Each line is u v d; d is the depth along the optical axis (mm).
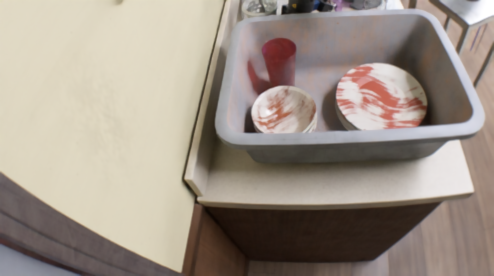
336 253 1040
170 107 588
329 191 614
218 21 976
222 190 669
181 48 658
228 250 943
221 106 613
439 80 615
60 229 262
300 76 856
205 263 708
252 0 954
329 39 785
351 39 774
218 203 659
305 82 838
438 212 1226
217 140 768
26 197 228
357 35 763
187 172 608
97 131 362
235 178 684
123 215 398
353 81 741
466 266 993
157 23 546
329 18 746
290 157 632
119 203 392
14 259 240
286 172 669
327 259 1151
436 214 1223
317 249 994
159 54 551
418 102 652
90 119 350
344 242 892
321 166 660
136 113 461
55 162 285
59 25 303
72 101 320
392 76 725
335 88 801
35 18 268
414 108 645
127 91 439
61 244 260
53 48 294
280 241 929
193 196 678
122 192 403
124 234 393
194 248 605
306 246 964
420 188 562
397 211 638
